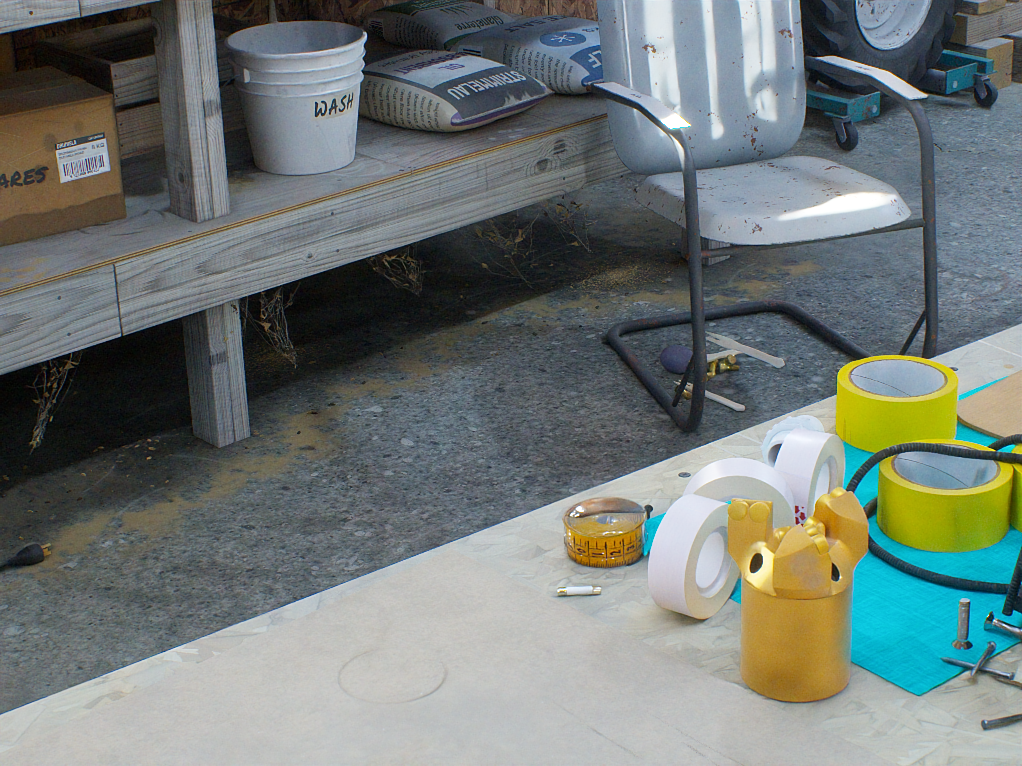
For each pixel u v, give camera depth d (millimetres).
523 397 4272
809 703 1389
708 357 4353
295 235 4024
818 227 3927
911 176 5530
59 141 3826
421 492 3883
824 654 1378
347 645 1454
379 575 1572
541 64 4630
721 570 1507
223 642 1487
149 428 4188
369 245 4158
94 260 3741
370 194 4124
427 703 1382
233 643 1485
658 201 4147
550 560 1585
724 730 1341
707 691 1384
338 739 1345
